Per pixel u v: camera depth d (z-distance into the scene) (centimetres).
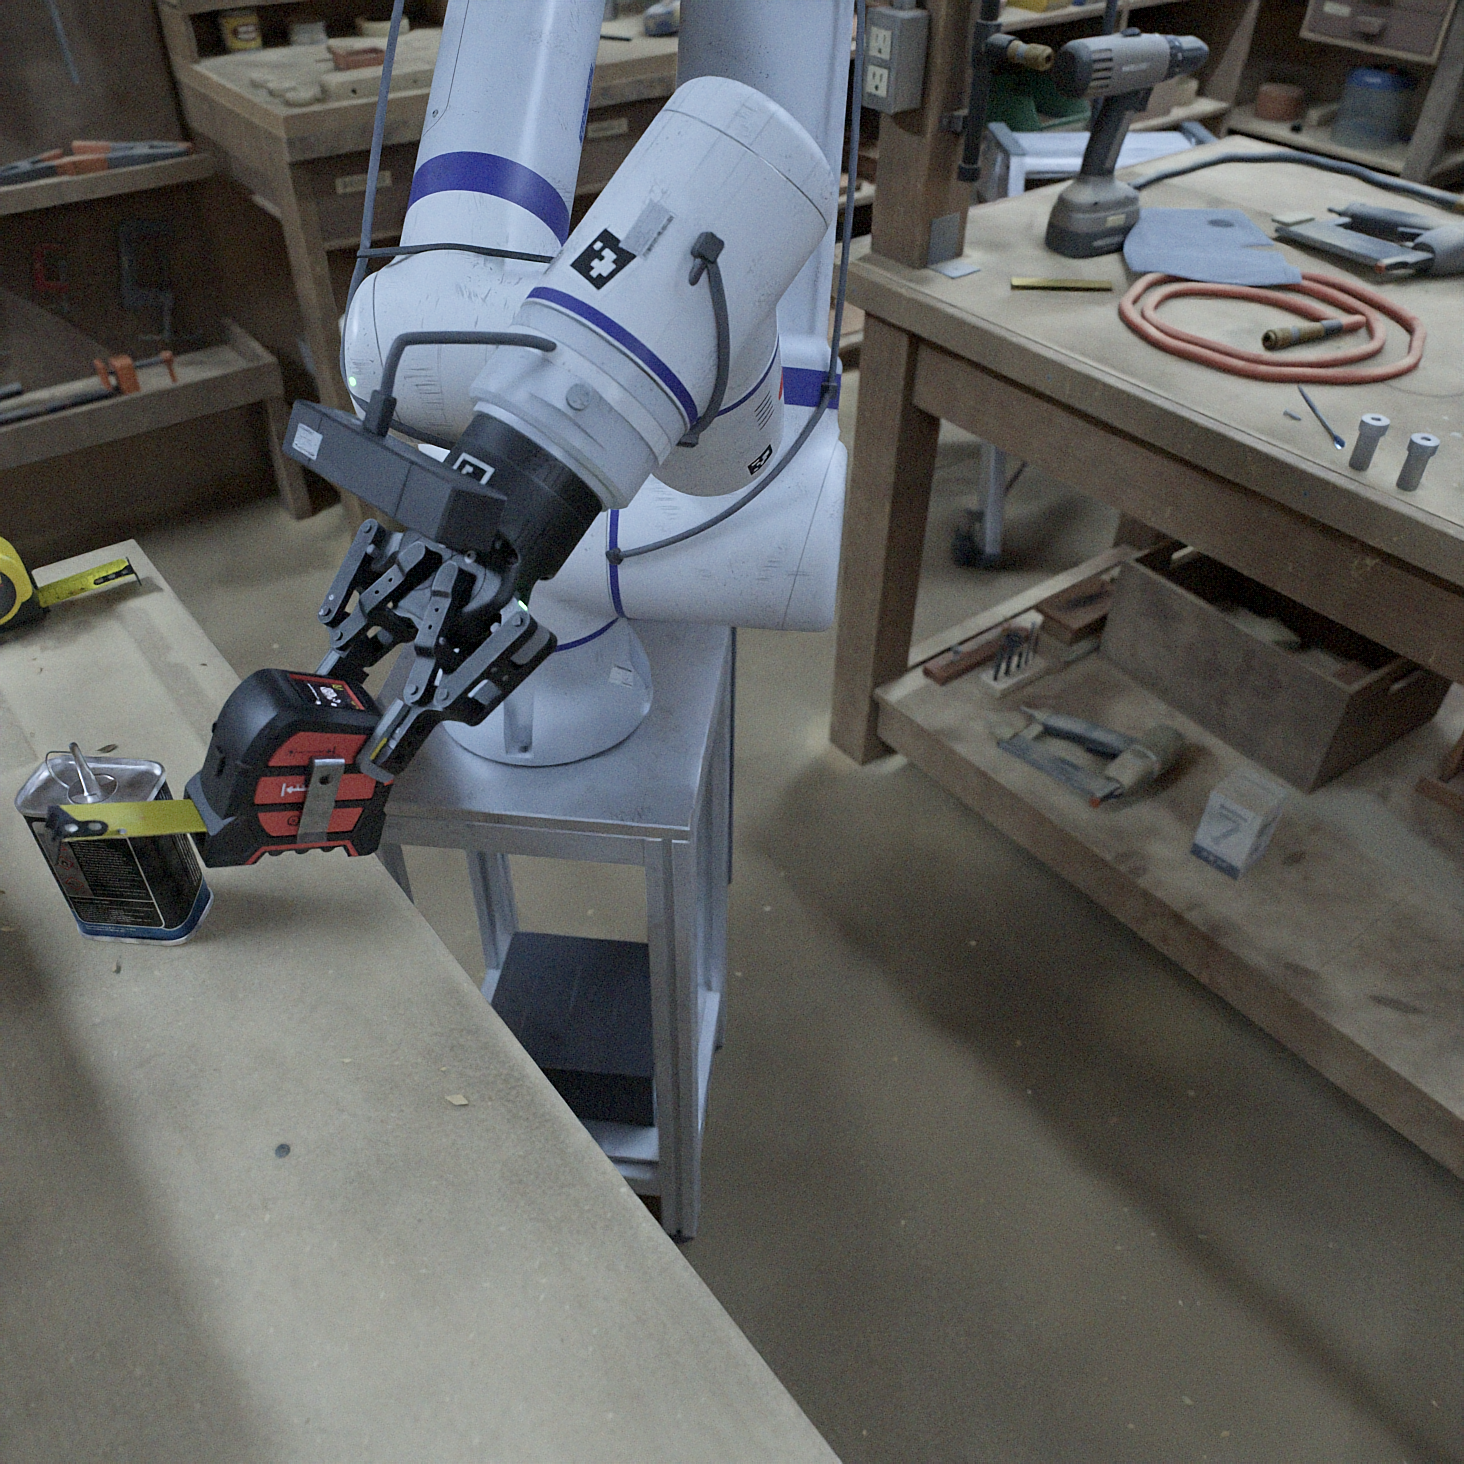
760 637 244.7
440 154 73.3
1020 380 144.8
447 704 56.0
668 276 56.7
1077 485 154.8
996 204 180.3
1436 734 197.9
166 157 229.8
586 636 104.5
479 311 69.8
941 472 296.3
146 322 258.6
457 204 71.8
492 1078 67.4
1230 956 164.3
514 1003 146.1
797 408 93.5
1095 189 159.4
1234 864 172.0
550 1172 63.2
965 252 164.9
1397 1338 142.4
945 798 210.2
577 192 247.6
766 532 94.2
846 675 208.2
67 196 220.9
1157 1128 162.7
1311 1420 135.5
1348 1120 163.9
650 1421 54.2
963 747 194.2
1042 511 282.9
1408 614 126.8
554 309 57.2
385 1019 70.2
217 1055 68.3
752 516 94.2
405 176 224.8
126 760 70.5
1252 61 523.7
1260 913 168.7
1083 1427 134.8
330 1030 69.6
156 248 252.3
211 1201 61.8
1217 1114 164.4
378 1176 62.9
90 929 73.8
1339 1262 149.1
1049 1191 155.8
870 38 143.8
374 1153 63.9
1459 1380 138.9
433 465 52.7
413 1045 68.9
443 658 57.7
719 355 59.0
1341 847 178.4
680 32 91.8
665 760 109.9
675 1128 134.7
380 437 54.7
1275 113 481.6
